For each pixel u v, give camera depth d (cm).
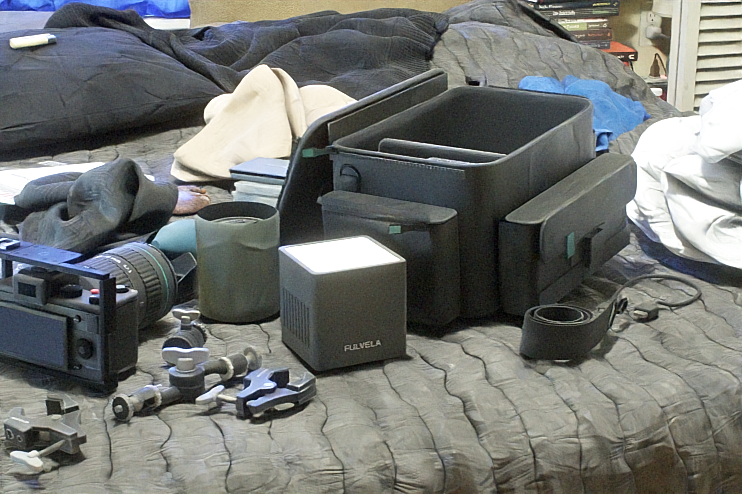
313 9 277.4
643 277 154.4
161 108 218.8
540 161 144.6
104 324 121.2
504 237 137.1
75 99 212.7
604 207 146.8
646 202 159.5
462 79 234.3
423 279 136.0
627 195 152.0
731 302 148.2
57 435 110.7
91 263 131.9
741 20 296.4
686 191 156.0
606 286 151.4
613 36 344.8
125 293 126.2
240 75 226.3
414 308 137.9
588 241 144.0
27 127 208.1
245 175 177.9
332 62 232.6
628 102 228.1
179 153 192.5
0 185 181.5
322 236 161.5
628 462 120.8
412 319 138.7
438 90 163.1
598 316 131.4
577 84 221.6
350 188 142.2
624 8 343.6
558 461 118.6
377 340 129.8
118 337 125.0
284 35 240.8
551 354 128.7
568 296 149.2
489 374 126.8
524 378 126.4
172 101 219.3
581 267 145.7
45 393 124.0
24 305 125.9
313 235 158.9
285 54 233.1
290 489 111.0
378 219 136.8
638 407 122.7
